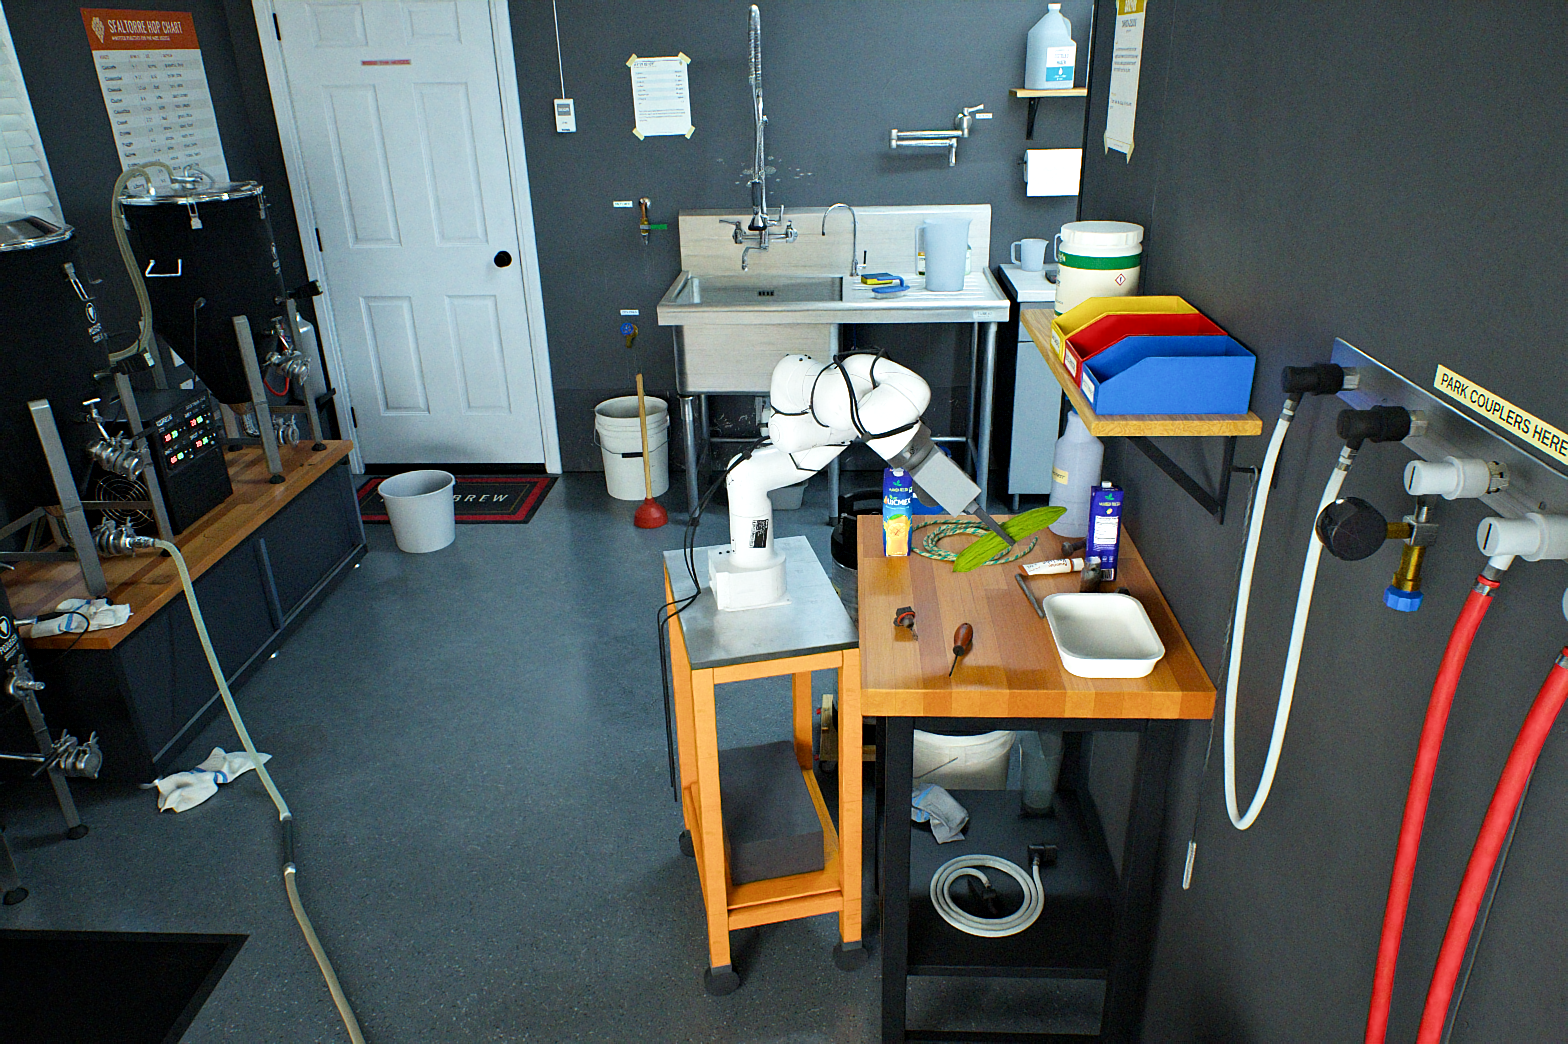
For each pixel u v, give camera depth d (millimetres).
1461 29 907
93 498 3068
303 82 4211
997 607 1742
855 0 3996
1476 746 886
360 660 3377
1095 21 2242
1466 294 900
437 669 3317
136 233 3164
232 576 3147
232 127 4167
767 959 2239
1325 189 1166
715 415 4683
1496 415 858
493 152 4283
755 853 2109
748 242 4328
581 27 4080
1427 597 961
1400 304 1008
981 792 2251
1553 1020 790
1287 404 1103
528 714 3082
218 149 4072
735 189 4294
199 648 2987
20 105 3127
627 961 2243
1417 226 977
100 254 3431
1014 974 1832
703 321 3830
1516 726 833
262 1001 2170
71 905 2429
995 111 4128
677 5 4033
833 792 2731
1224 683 1480
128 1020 2126
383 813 2697
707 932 2311
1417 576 876
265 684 3261
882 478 4671
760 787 2251
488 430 4769
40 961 2271
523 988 2185
